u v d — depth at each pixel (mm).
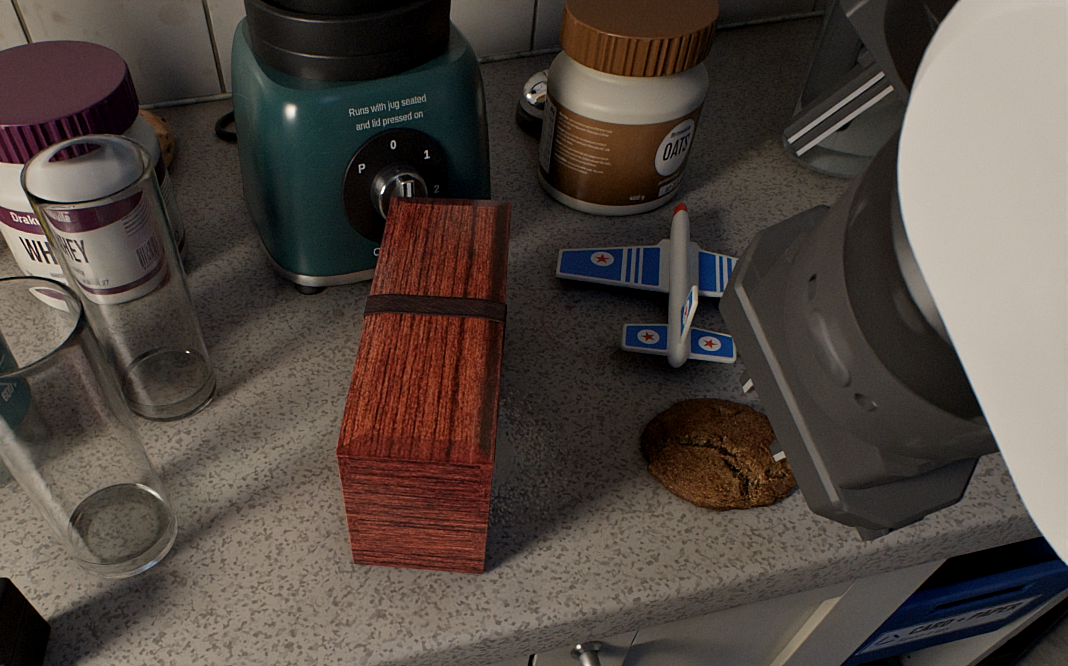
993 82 104
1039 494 136
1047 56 95
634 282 530
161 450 473
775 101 694
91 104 458
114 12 648
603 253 549
